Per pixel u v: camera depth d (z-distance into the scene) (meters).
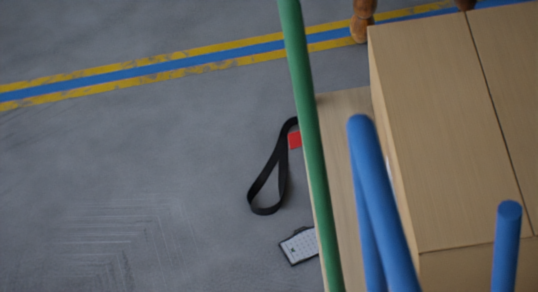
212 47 2.466
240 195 2.193
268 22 2.497
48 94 2.431
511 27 1.857
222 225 2.152
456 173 1.676
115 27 2.544
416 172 1.686
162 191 2.222
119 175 2.261
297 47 1.196
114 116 2.367
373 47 1.864
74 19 2.577
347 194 1.934
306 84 1.245
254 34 2.478
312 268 2.065
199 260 2.105
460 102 1.765
